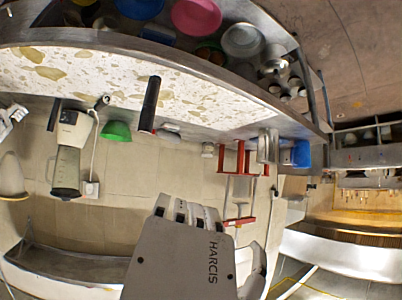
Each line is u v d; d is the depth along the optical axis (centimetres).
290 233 224.2
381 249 75.4
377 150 122.1
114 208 70.8
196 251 9.9
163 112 48.8
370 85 86.7
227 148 109.8
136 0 49.4
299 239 204.8
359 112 143.3
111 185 71.6
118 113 52.2
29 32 9.8
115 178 73.0
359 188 181.8
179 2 50.4
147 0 50.6
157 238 9.8
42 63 17.4
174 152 90.6
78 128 47.3
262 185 125.4
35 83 23.6
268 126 52.8
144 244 9.0
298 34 74.2
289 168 87.3
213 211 16.9
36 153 50.5
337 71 93.8
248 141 80.0
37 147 51.0
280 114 41.0
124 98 38.8
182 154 92.9
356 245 114.6
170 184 87.6
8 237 28.9
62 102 39.5
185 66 25.8
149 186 81.7
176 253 9.3
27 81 21.3
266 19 58.2
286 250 220.0
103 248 64.0
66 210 57.0
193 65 26.6
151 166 83.3
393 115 105.9
